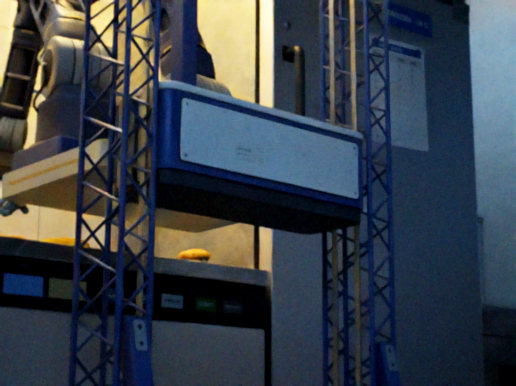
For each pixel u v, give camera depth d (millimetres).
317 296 2427
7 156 2309
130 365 1504
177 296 2203
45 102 1944
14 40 2276
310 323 2401
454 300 2693
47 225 2860
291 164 1787
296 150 1800
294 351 2359
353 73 1991
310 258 2435
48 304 2031
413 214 2661
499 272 3372
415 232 2654
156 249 2747
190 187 1648
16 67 2284
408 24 2778
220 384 2227
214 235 2553
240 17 2601
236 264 2467
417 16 2805
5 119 2274
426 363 2594
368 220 1906
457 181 2781
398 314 2568
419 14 2811
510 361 2908
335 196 1847
